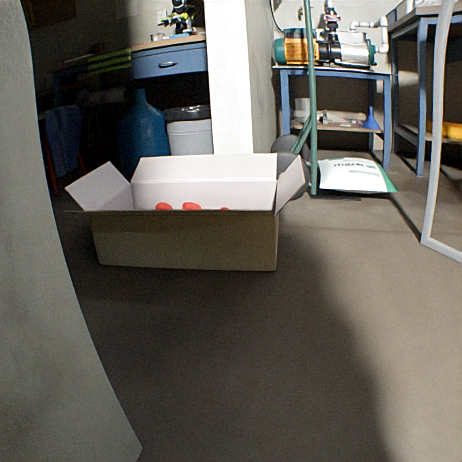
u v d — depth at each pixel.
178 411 0.512
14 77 0.205
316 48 1.583
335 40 1.570
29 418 0.227
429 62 1.883
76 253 1.057
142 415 0.501
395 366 0.554
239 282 0.867
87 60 1.728
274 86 2.048
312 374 0.572
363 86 2.097
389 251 0.953
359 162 1.427
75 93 2.433
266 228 0.853
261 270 0.905
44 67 2.500
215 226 0.872
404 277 0.822
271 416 0.494
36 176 0.250
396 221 1.143
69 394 0.287
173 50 1.652
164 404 0.526
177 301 0.806
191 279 0.891
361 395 0.508
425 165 1.881
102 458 0.328
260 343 0.661
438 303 0.701
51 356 0.267
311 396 0.524
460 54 1.598
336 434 0.442
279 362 0.609
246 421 0.489
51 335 0.271
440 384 0.488
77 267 0.972
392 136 2.194
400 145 2.205
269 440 0.449
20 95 0.215
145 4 2.129
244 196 1.141
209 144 1.475
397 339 0.620
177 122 1.419
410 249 0.952
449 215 1.167
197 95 2.387
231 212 0.772
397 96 2.002
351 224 1.141
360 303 0.747
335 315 0.719
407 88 2.013
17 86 0.210
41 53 2.446
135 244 0.931
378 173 1.332
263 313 0.748
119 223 0.911
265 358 0.621
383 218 1.173
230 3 1.059
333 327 0.684
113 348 0.657
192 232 0.889
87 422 0.310
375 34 1.905
